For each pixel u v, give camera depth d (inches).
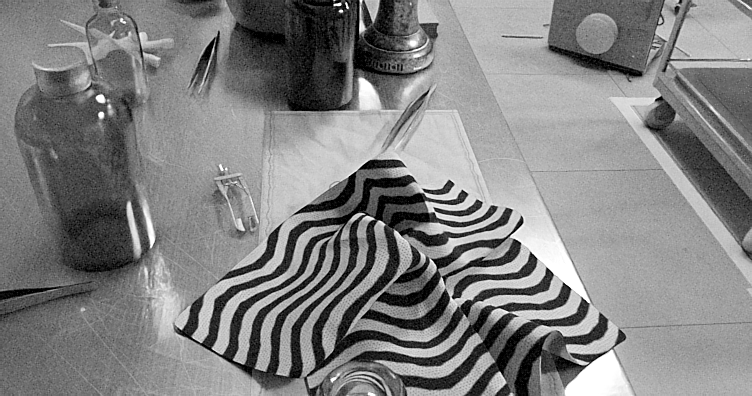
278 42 26.26
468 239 17.05
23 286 15.67
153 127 21.14
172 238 17.22
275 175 19.48
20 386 13.58
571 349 14.99
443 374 13.76
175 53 25.08
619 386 14.37
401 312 15.12
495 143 21.49
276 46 25.98
